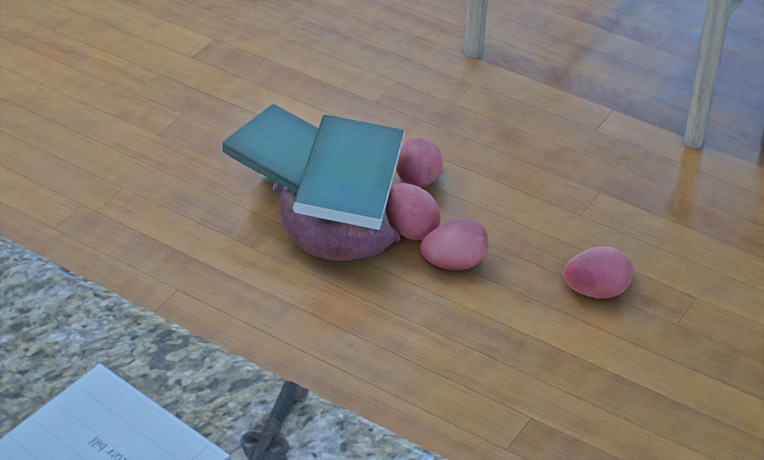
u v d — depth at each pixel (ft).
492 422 5.985
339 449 2.680
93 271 6.634
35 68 7.713
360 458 2.665
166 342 2.872
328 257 6.551
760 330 6.313
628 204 6.892
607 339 6.294
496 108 7.408
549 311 6.416
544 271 6.590
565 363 6.202
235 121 7.368
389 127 6.818
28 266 3.027
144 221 6.862
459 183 7.013
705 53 6.856
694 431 5.929
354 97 7.487
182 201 6.955
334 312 6.433
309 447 2.685
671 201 6.903
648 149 7.170
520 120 7.338
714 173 7.039
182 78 7.624
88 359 2.843
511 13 7.985
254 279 6.583
